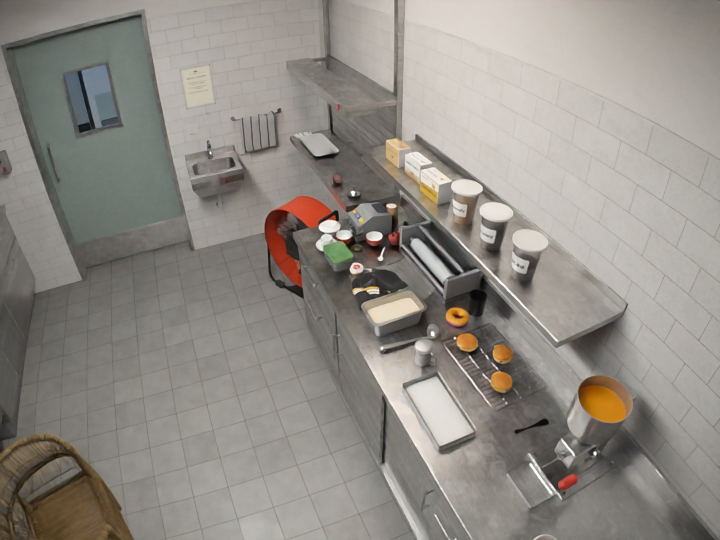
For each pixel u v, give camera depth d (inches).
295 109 148.14
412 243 96.18
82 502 74.65
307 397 113.89
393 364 76.22
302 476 97.10
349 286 91.63
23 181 124.14
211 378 118.62
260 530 87.10
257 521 88.67
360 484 95.41
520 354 76.78
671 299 48.99
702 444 46.82
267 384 117.14
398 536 85.84
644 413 56.21
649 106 45.27
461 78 77.90
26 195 126.87
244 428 106.83
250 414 109.98
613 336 59.84
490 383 71.48
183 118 135.48
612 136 51.75
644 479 56.38
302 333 130.95
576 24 51.09
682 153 42.84
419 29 85.25
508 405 68.06
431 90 88.12
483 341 78.43
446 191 76.61
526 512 55.06
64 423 105.59
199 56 126.69
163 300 142.52
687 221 44.50
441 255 92.27
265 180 158.64
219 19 122.65
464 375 73.90
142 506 89.88
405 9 87.73
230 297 143.20
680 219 45.37
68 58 116.03
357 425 107.31
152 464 98.34
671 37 39.40
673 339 49.67
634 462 58.27
